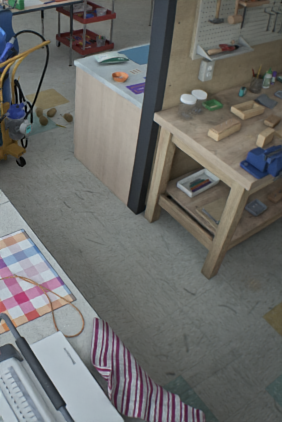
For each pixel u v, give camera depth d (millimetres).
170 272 2404
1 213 1606
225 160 1943
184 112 2269
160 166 2445
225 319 2129
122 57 2747
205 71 2238
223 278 2337
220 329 2087
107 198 2914
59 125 3614
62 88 4126
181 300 2251
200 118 2231
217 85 2421
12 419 932
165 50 2070
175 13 1962
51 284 1348
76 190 2992
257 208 2401
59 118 3701
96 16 4407
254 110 2223
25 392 981
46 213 2835
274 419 1674
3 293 1331
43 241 2649
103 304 2274
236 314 2145
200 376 1900
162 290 2313
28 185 3057
